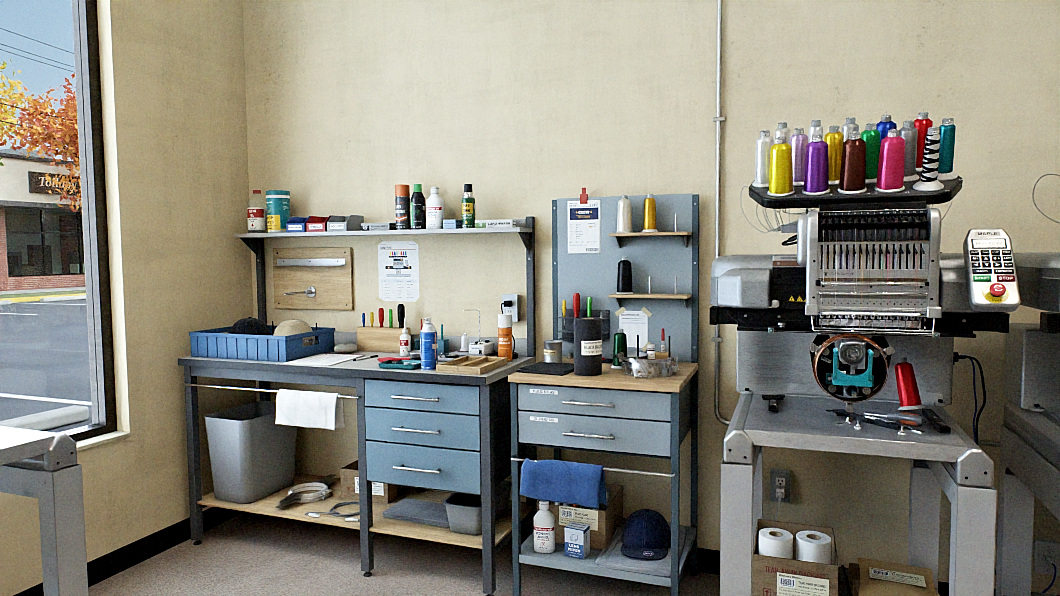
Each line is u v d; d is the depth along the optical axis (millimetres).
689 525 2818
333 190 3329
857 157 1725
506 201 3015
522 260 3005
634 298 2795
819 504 2637
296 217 3294
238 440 3029
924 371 2094
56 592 1825
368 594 2655
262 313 3484
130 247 2888
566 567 2468
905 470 2525
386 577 2792
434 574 2814
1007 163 2355
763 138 1870
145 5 2939
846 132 1870
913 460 2239
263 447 3118
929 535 2237
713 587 2683
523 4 2932
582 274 2866
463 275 3111
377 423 2727
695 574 2779
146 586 2736
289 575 2817
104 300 2858
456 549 3048
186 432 3092
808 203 1787
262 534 3231
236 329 3147
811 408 2049
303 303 3411
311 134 3354
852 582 2186
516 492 2517
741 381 2280
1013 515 2163
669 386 2280
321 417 2771
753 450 1841
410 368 2678
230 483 3079
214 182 3300
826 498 2626
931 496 2228
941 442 1680
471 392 2571
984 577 1628
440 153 3114
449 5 3053
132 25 2883
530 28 2927
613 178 2841
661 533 2531
